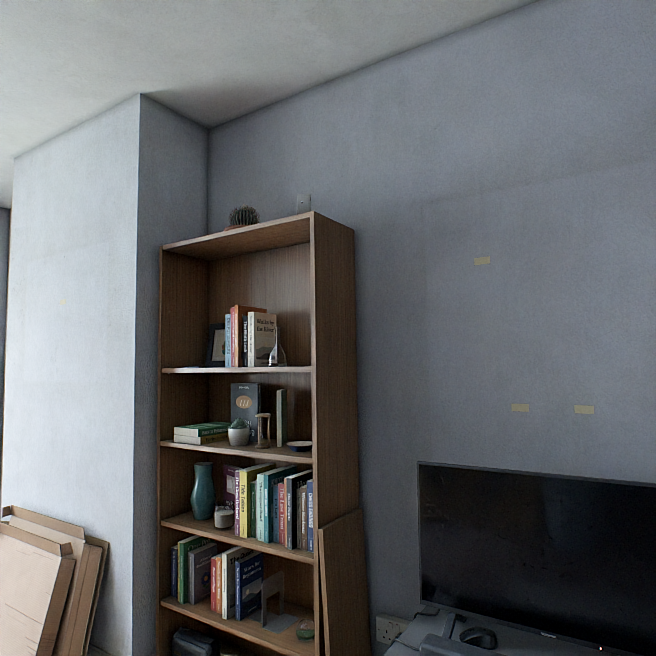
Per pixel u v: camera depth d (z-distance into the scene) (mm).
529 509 1276
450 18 1605
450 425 1608
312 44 1730
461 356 1601
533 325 1484
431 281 1673
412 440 1678
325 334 1621
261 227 1726
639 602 1131
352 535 1658
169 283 2043
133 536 1881
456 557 1373
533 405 1471
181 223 2172
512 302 1522
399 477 1696
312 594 1836
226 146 2263
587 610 1188
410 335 1704
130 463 1909
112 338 2020
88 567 1944
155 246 2045
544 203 1486
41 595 1943
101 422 2030
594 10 1437
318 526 1527
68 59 1784
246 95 2052
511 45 1567
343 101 1916
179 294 2085
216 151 2298
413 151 1738
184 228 2185
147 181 2027
